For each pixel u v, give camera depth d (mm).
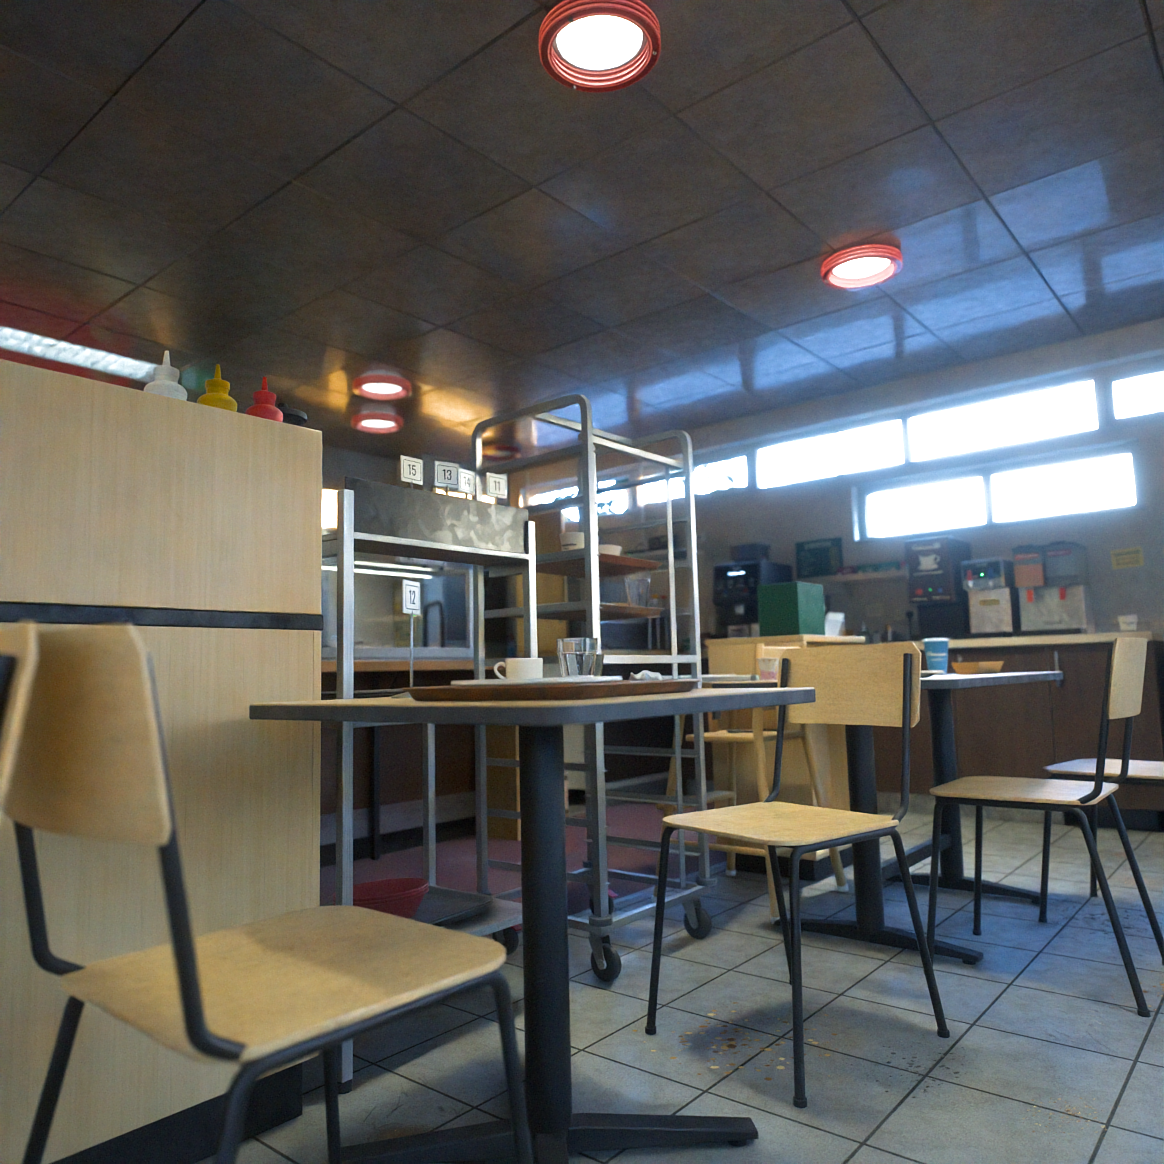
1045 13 2355
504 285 3904
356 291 3925
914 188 3201
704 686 2962
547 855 1424
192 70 2486
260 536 1579
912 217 3407
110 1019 1317
